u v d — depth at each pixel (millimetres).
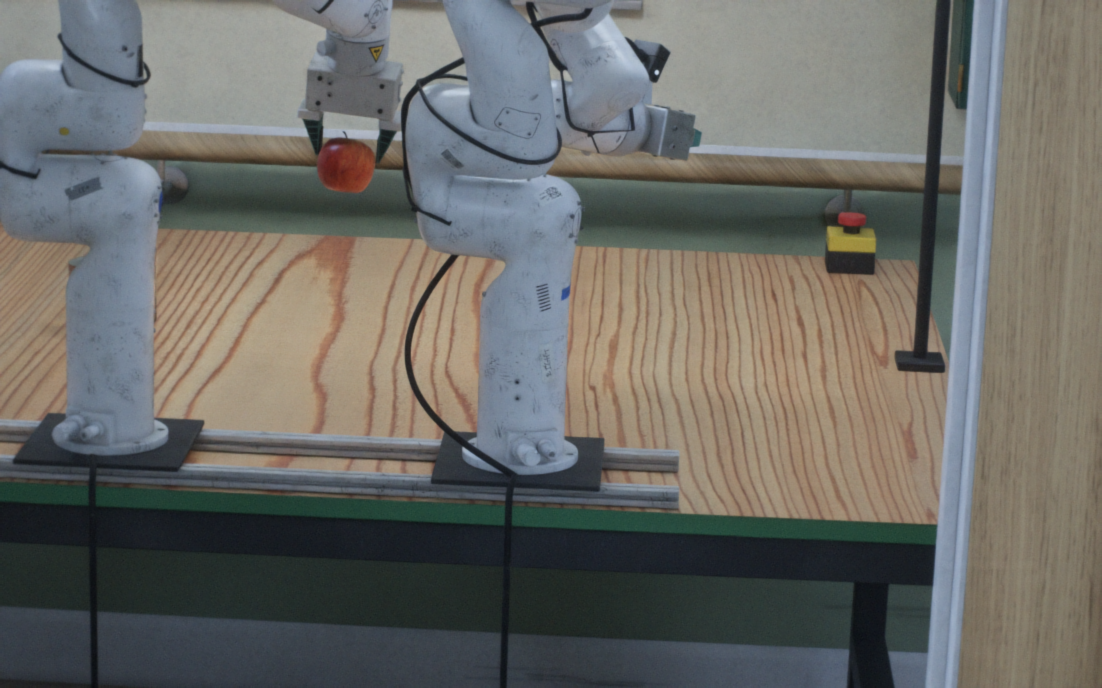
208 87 4360
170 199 4403
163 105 4370
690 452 3248
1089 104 2162
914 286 4061
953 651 2402
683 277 4065
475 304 3874
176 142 4290
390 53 4332
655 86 4325
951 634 2424
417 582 4549
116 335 3055
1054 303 2205
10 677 4611
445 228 3028
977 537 2262
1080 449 2230
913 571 3051
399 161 4280
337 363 3562
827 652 4539
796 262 4180
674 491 3042
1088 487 2237
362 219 4401
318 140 3420
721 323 3820
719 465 3204
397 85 3378
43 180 3019
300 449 3184
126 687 4598
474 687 4574
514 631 4562
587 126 3226
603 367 3586
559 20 2960
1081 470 2234
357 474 3064
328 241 4209
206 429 3200
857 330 3808
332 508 3049
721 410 3417
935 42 3531
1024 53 2161
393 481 3051
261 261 4073
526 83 2891
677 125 3324
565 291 3046
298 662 4578
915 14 4277
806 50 4300
